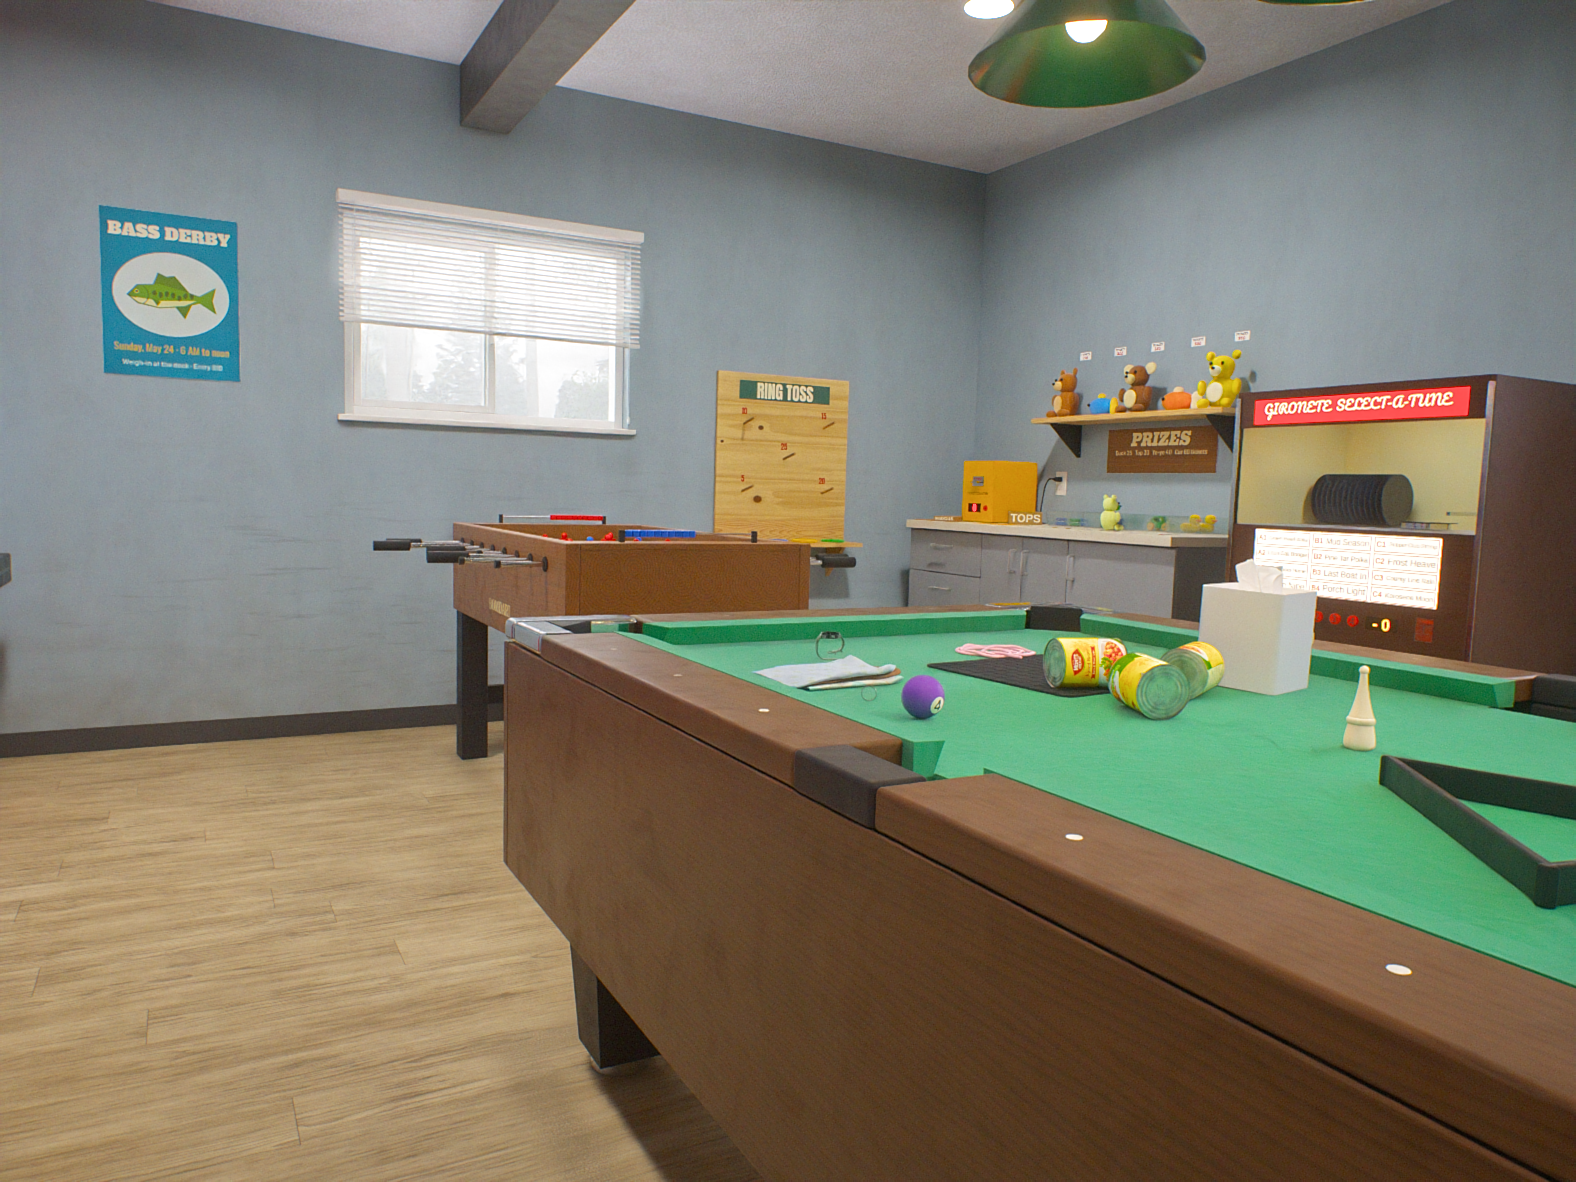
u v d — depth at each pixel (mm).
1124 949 688
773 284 5280
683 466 5151
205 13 4064
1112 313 5048
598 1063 1934
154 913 2626
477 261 4562
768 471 5345
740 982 1172
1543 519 3170
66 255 3935
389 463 4528
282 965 2367
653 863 1386
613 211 4871
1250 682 1691
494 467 4734
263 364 4270
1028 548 4790
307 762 4053
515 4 3751
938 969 860
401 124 4421
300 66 4229
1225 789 1113
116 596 4113
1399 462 3815
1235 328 4462
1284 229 4255
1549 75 3425
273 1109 1828
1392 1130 536
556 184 4740
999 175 5720
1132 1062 684
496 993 2266
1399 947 624
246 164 4175
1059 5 1497
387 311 4417
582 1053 2037
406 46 4325
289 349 4309
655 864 1380
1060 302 5344
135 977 2291
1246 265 4410
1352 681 1820
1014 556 4872
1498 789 1077
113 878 2843
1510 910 798
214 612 4275
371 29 4171
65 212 3921
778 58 4337
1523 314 3505
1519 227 3510
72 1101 1835
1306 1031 576
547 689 1778
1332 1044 563
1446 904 807
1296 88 4197
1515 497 3090
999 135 5183
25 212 3866
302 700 4459
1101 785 1114
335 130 4309
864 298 5529
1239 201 4433
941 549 5340
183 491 4184
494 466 4733
